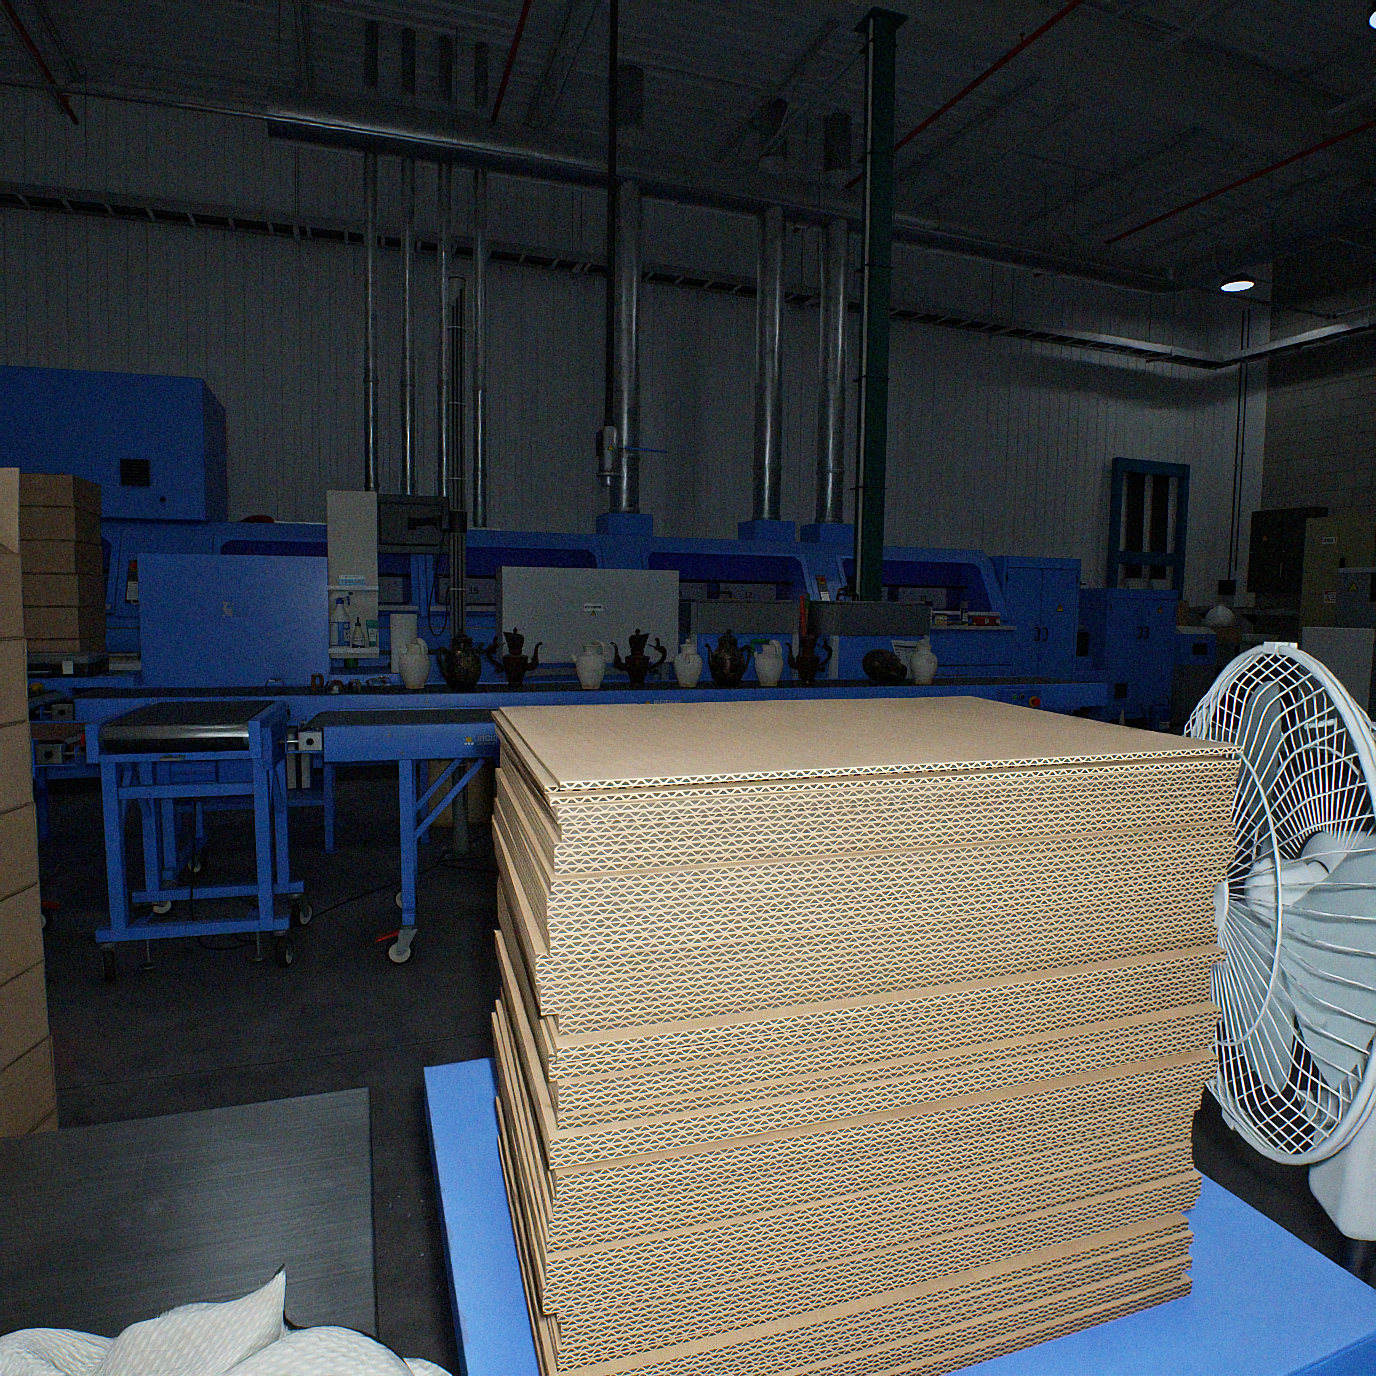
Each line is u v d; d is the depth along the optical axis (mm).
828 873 466
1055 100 7215
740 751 510
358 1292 510
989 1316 533
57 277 7074
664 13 6251
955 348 10053
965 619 7486
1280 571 10181
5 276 6946
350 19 6285
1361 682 6796
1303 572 9780
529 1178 512
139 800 3057
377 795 5626
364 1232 561
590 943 433
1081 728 623
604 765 463
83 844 4386
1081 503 10882
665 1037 446
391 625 4221
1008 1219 536
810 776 472
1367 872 632
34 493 3932
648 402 8893
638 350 7151
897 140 7983
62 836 4520
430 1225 1763
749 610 5015
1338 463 9791
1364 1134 720
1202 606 11446
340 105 6162
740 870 451
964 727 621
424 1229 1751
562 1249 453
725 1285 482
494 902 3693
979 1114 512
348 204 7767
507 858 593
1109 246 8621
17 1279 504
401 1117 2140
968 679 4789
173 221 7082
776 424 7594
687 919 447
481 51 6585
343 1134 666
